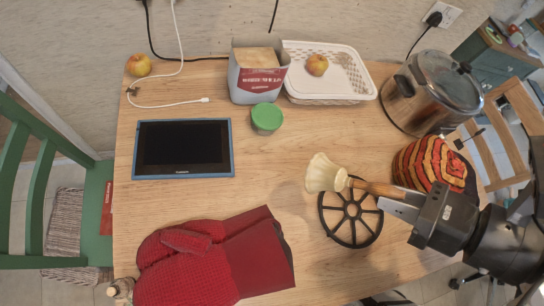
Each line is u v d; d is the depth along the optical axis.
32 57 0.545
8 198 0.433
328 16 0.588
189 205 0.501
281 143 0.576
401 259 0.501
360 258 0.494
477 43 0.907
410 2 0.528
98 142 1.086
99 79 0.702
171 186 0.511
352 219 0.508
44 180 0.560
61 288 1.022
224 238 0.448
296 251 0.488
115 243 0.456
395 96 0.589
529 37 1.134
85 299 1.022
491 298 1.061
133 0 0.476
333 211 0.528
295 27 0.623
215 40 0.642
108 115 0.899
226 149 0.543
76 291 1.029
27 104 1.369
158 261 0.419
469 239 0.215
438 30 0.622
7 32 0.445
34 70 0.590
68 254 0.908
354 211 0.533
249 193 0.523
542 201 0.118
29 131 0.501
